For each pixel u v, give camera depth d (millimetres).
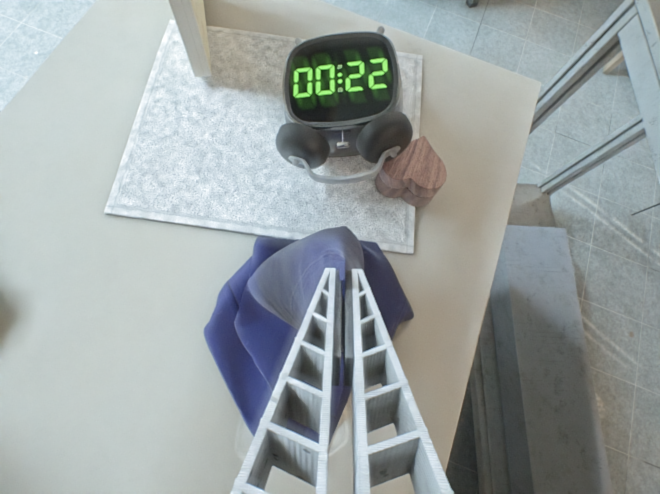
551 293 923
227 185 348
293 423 276
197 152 356
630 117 1441
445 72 417
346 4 1510
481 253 351
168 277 321
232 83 385
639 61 519
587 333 1155
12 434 276
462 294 337
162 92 374
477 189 373
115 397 289
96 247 324
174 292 317
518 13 1572
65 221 329
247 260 322
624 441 1063
